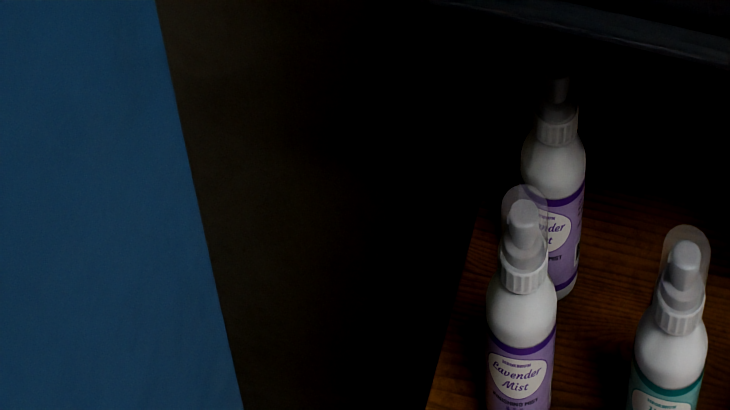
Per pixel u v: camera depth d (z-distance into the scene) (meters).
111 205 0.301
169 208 0.337
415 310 1.275
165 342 0.347
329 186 1.197
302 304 1.343
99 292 0.301
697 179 0.827
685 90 0.878
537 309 0.645
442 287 1.233
